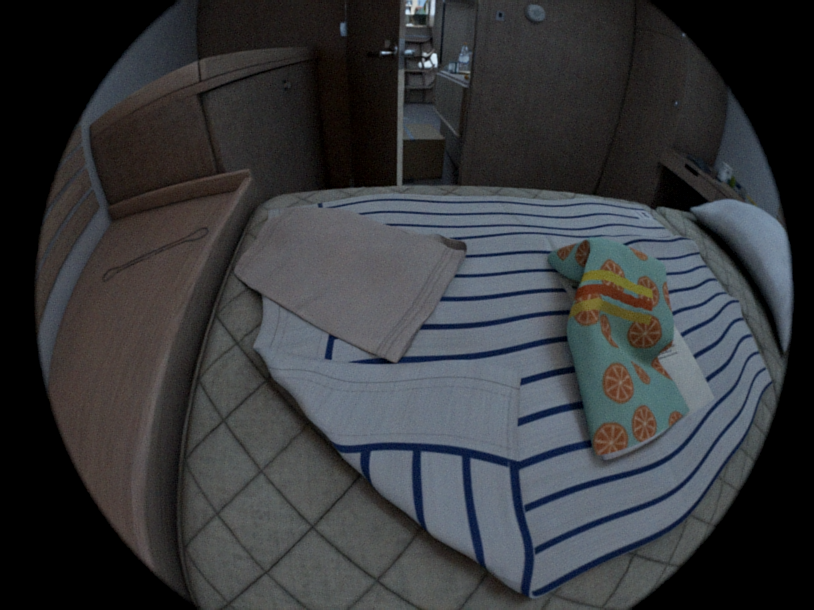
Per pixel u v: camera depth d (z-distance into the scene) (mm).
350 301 251
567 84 1181
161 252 329
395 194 391
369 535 138
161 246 339
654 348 203
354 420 175
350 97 1168
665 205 1236
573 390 201
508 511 140
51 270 199
